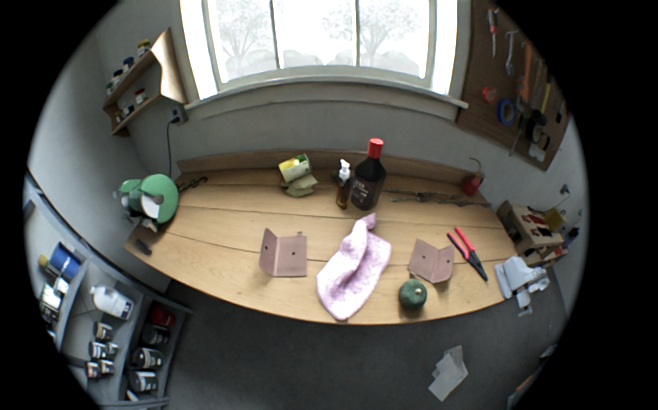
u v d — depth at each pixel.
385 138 0.557
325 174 0.659
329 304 0.310
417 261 0.353
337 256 0.384
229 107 0.532
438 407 0.314
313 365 0.748
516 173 0.400
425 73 0.384
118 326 0.380
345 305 0.308
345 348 0.813
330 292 0.320
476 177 0.458
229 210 0.548
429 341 0.715
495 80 0.187
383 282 0.338
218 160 0.730
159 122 0.584
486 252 0.324
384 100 0.438
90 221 0.428
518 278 0.180
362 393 0.567
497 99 0.233
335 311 0.298
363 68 0.450
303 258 0.398
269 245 0.401
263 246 0.376
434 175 0.588
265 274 0.377
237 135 0.645
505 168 0.423
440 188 0.563
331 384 0.643
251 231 0.475
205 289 0.346
